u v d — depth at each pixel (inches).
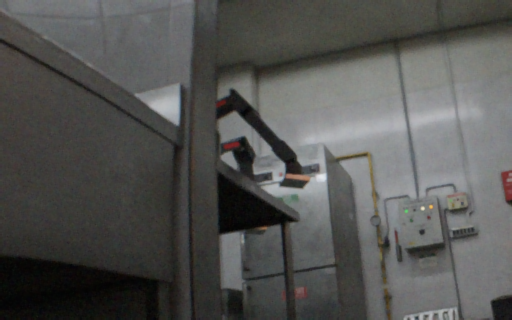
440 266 159.01
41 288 42.28
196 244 42.33
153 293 38.00
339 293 130.30
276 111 178.99
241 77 177.32
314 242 132.83
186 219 42.32
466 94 172.60
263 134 62.47
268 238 134.48
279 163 139.61
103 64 47.47
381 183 168.08
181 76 46.05
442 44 178.34
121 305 41.11
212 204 46.33
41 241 27.35
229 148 75.81
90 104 32.73
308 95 179.16
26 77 29.20
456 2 164.70
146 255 36.48
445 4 164.93
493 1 166.82
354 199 167.72
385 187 167.58
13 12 49.22
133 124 37.03
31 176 27.68
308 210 135.22
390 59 179.12
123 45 47.79
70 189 29.79
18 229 26.44
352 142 172.86
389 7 162.21
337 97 177.69
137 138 37.34
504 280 155.74
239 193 60.45
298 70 182.17
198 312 40.82
